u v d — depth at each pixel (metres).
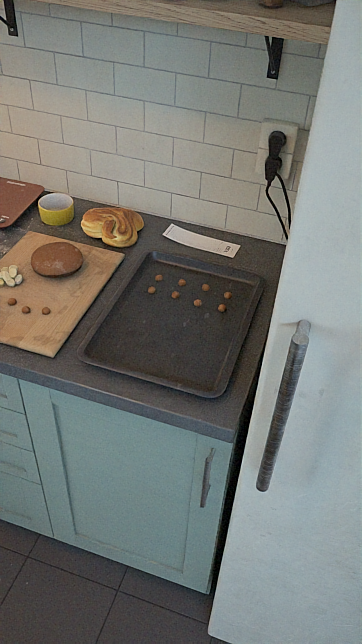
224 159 1.352
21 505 1.577
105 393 1.063
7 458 1.423
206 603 1.667
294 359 0.711
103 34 1.254
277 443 0.832
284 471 0.970
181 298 1.266
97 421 1.183
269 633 1.421
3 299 1.213
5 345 1.139
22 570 1.712
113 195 1.524
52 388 1.108
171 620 1.628
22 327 1.153
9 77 1.398
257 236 1.458
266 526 1.102
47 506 1.521
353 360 0.762
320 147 0.591
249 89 1.227
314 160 0.602
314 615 1.278
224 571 1.283
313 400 0.836
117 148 1.427
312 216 0.645
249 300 1.269
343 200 0.620
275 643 1.449
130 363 1.115
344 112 0.561
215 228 1.482
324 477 0.945
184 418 1.032
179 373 1.101
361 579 1.114
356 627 1.250
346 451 0.885
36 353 1.126
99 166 1.479
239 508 1.092
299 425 0.881
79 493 1.418
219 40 1.183
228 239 1.449
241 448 1.363
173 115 1.322
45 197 1.478
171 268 1.345
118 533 1.492
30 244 1.363
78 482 1.382
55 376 1.085
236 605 1.378
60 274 1.252
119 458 1.249
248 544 1.170
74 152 1.476
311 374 0.803
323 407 0.838
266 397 0.865
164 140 1.371
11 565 1.722
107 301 1.251
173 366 1.114
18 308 1.194
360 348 0.745
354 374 0.777
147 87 1.299
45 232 1.434
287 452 0.934
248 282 1.317
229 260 1.383
